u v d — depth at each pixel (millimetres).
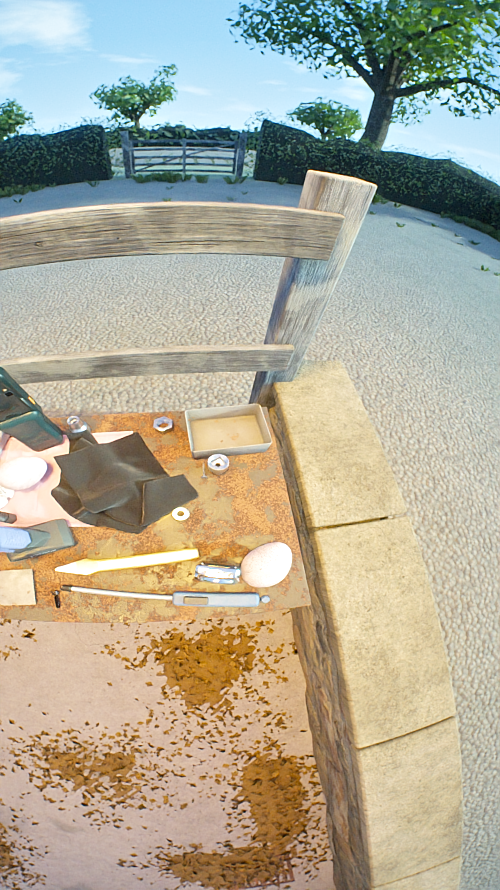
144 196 4055
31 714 556
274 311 634
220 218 341
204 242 378
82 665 700
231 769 514
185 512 400
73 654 718
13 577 314
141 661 734
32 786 365
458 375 1702
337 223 357
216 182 5479
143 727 592
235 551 380
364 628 479
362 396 1490
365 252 2895
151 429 479
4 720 519
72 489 402
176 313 1770
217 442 473
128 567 343
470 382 1678
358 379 1561
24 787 355
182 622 833
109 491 381
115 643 763
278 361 700
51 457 431
